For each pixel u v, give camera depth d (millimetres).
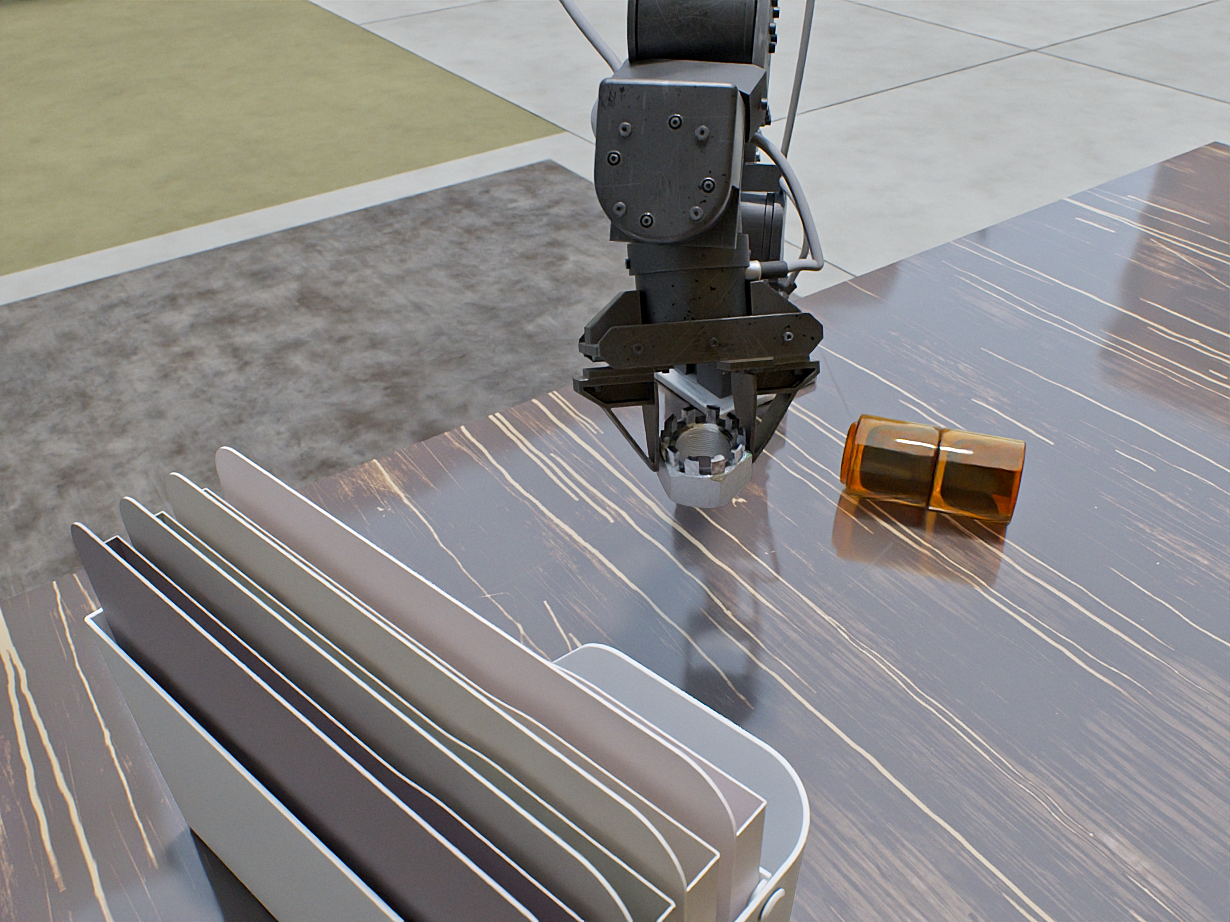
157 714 497
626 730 369
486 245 3374
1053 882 567
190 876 582
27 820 613
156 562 490
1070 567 765
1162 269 1138
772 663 698
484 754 395
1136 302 1080
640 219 468
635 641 717
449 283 3167
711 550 789
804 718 660
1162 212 1256
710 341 514
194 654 427
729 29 508
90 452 2507
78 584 775
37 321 3038
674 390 960
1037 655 698
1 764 645
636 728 364
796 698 673
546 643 717
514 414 941
